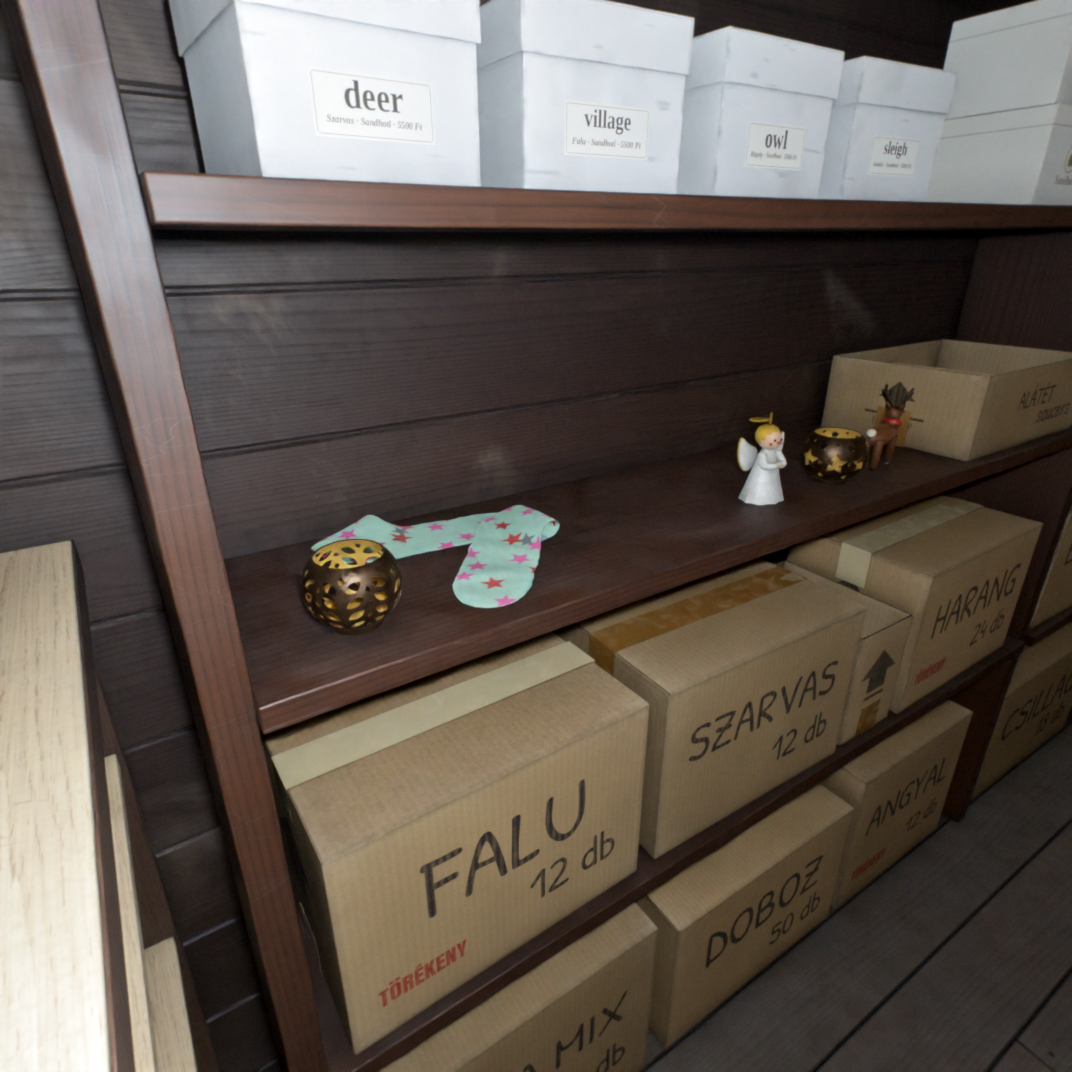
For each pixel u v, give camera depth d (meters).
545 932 0.718
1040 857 1.348
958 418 0.889
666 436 0.902
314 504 0.664
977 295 1.168
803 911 1.151
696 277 0.836
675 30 0.449
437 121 0.390
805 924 1.177
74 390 0.528
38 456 0.530
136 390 0.345
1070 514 1.178
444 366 0.691
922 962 1.156
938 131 0.635
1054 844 1.376
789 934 1.150
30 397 0.515
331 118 0.358
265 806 0.472
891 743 1.205
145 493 0.380
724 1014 1.076
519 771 0.609
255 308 0.577
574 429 0.812
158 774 0.671
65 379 0.522
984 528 1.098
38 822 0.284
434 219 0.387
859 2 0.831
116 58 0.478
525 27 0.398
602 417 0.829
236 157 0.379
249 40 0.328
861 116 0.577
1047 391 0.951
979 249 1.151
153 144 0.504
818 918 1.202
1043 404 0.959
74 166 0.304
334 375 0.633
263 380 0.600
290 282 0.586
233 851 0.540
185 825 0.706
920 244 1.066
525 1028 0.788
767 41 0.493
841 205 0.570
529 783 0.622
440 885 0.600
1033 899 1.263
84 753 0.322
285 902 0.511
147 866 0.666
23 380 0.509
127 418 0.349
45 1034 0.210
